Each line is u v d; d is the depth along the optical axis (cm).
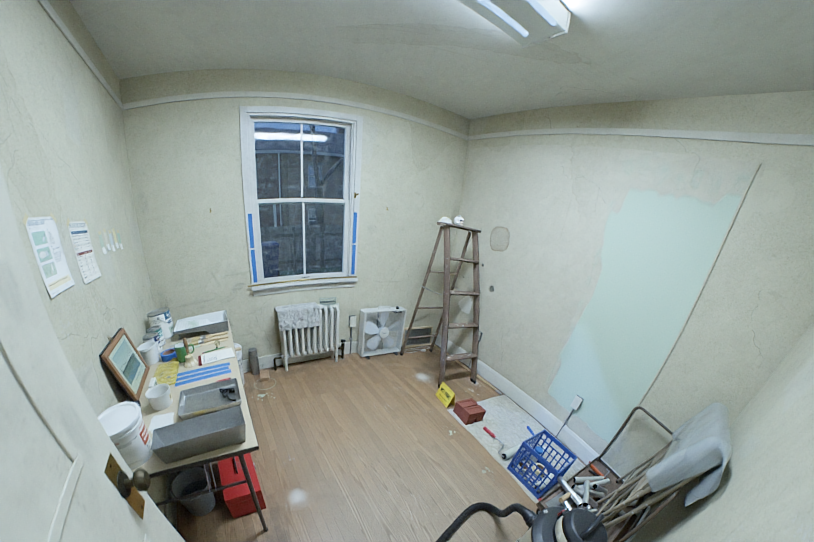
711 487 57.8
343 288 257.6
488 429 211.4
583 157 100.2
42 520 25.5
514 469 177.4
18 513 21.4
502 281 221.5
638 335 122.2
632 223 95.4
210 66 87.5
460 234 244.9
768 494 23.1
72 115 45.6
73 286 72.9
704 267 65.3
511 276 210.1
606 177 94.5
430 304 305.9
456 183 210.4
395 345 320.1
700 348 83.1
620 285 122.6
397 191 204.6
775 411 33.6
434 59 83.1
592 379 167.5
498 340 250.5
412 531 149.5
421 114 153.3
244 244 197.6
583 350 168.6
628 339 130.4
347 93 130.4
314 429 212.5
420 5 43.1
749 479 33.9
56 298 62.2
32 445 26.4
